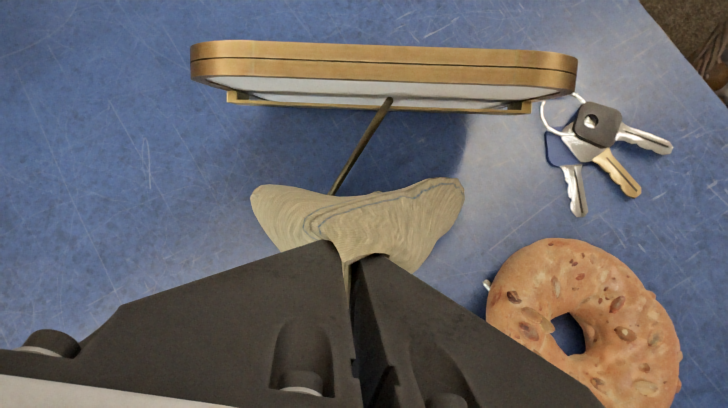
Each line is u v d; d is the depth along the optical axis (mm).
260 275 83
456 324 83
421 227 152
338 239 106
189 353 56
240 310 69
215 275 79
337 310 77
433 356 72
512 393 65
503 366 72
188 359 55
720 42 1048
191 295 70
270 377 59
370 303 84
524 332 199
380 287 91
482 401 61
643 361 204
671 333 209
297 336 69
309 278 87
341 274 93
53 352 51
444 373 69
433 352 73
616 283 215
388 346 69
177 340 58
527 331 199
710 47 1044
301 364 65
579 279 214
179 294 70
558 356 204
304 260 95
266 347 61
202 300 69
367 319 84
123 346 55
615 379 202
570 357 218
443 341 75
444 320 83
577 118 256
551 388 69
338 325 72
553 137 258
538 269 213
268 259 91
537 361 76
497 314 207
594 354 214
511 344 80
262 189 164
